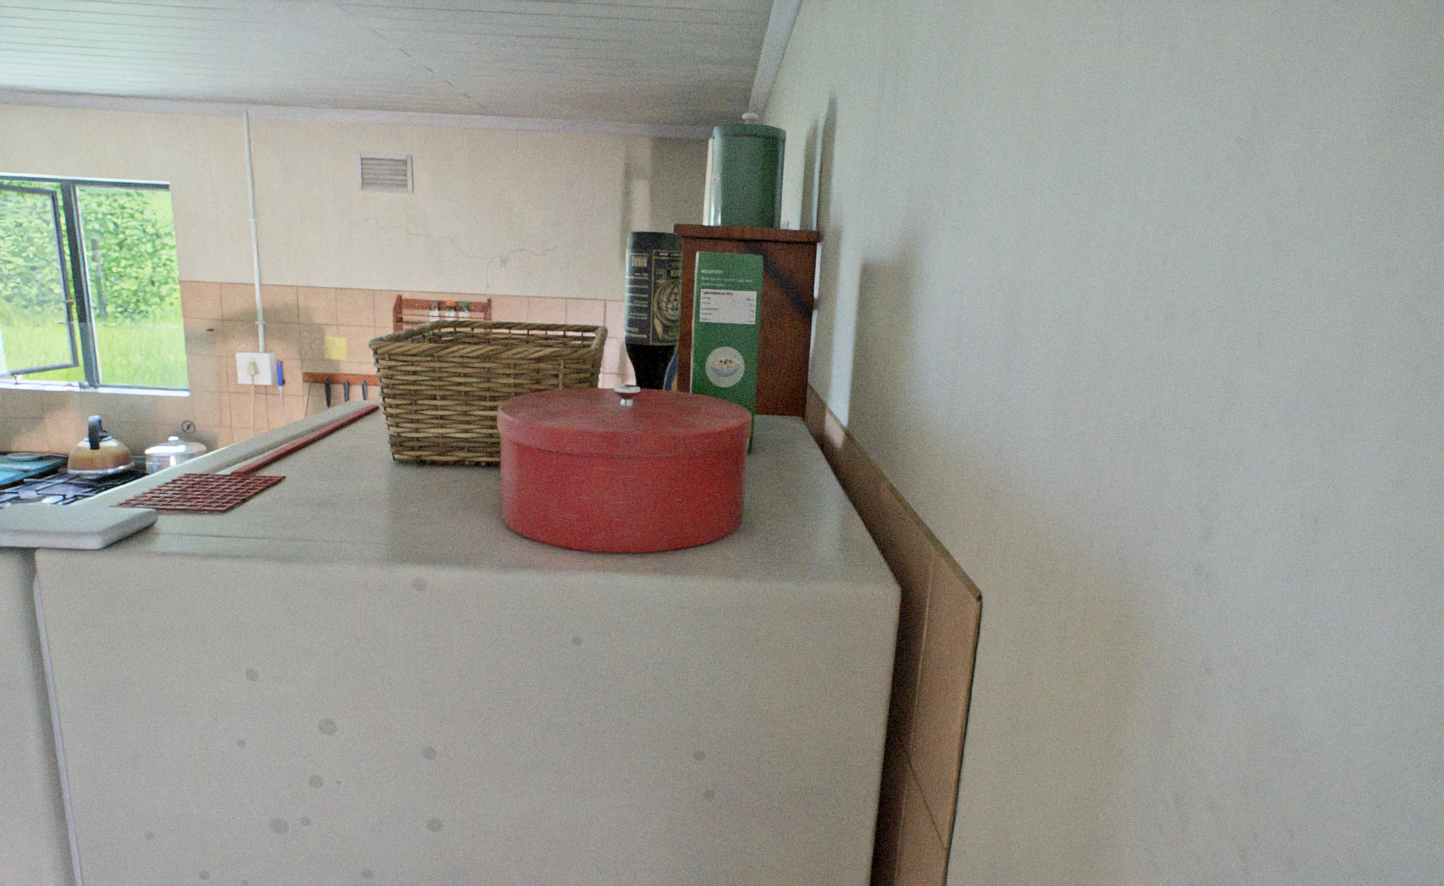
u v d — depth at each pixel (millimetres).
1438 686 170
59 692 534
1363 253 194
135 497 617
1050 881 346
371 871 567
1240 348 237
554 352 733
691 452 556
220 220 3478
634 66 2390
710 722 545
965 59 519
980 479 458
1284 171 222
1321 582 202
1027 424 394
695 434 555
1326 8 210
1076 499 339
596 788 555
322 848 563
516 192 3471
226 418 3666
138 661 530
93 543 512
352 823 559
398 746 546
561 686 538
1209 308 253
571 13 1899
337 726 542
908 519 602
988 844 420
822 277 1145
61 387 3690
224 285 3536
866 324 810
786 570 543
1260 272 230
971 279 488
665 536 563
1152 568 279
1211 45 258
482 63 2437
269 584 519
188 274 3527
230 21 2104
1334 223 203
